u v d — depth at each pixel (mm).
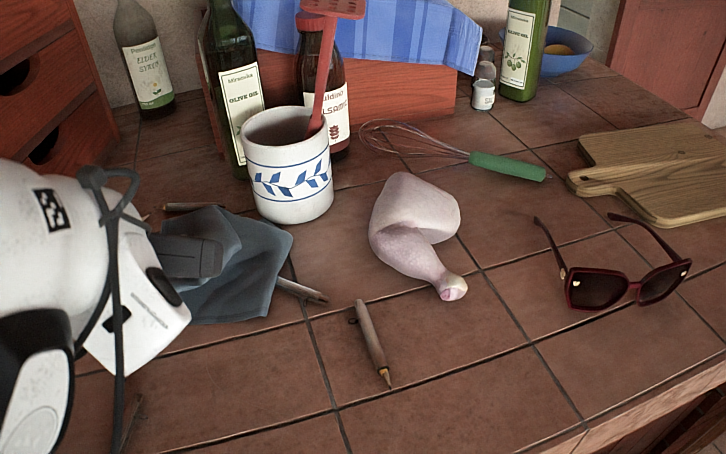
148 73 763
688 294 466
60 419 214
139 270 266
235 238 536
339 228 576
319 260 535
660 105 814
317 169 545
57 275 209
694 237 534
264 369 428
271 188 544
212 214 573
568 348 428
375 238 506
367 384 413
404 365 426
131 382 417
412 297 489
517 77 783
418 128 755
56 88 594
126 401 401
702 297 461
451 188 629
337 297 493
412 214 518
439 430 375
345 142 671
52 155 603
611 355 417
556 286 489
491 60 813
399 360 431
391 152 702
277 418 390
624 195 586
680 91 2347
